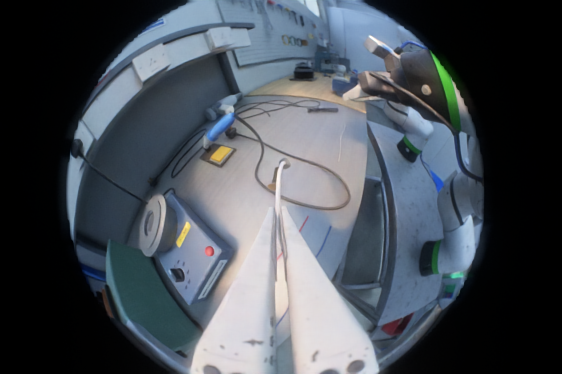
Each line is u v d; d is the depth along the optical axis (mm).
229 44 159
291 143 304
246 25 126
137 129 214
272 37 390
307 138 306
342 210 202
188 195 283
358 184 220
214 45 133
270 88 628
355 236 875
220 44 140
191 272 132
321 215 206
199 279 126
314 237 190
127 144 195
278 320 126
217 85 441
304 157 274
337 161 255
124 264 77
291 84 633
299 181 246
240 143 342
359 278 688
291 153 286
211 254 140
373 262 718
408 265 181
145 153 297
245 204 241
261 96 551
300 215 213
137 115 182
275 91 570
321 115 360
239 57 387
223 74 419
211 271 139
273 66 651
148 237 122
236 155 318
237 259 191
